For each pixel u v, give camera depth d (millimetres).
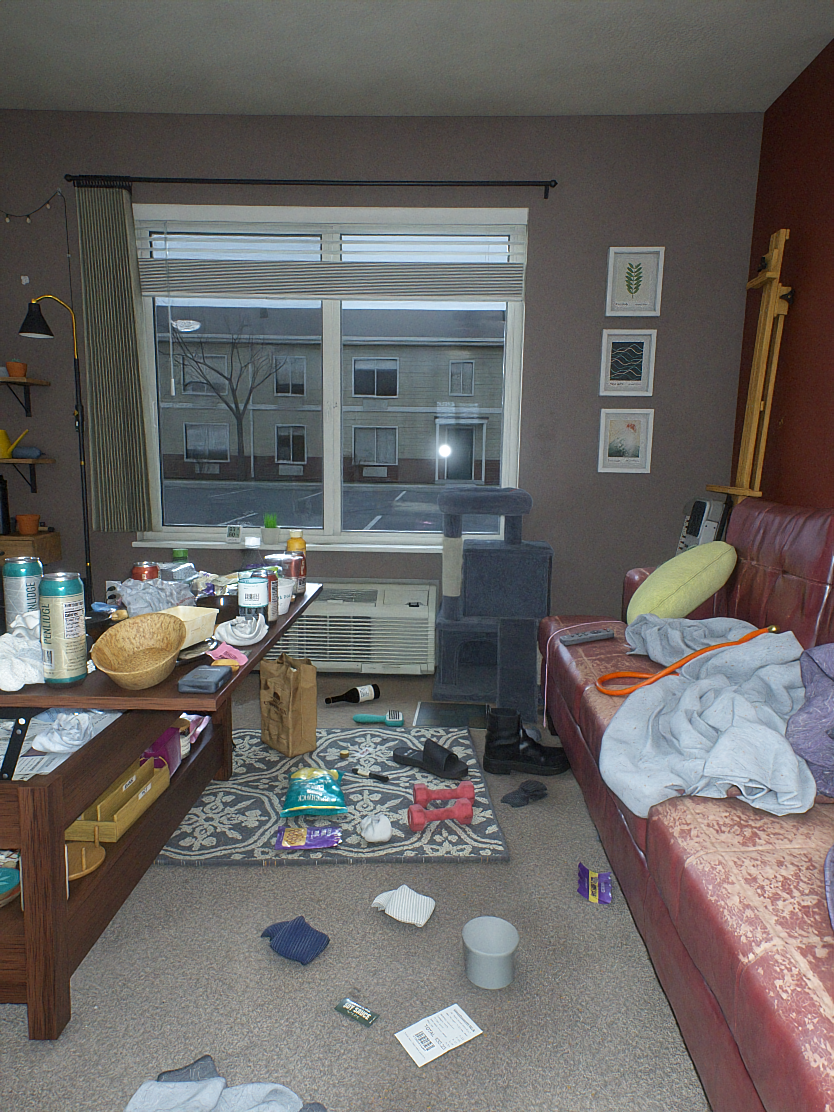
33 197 3246
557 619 2606
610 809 1613
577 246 3198
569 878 1770
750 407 2889
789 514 2108
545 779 2298
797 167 2791
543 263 3212
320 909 1636
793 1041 781
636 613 2205
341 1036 1291
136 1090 1187
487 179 3171
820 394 2561
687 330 3233
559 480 3347
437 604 3446
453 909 1642
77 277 3288
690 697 1530
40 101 3119
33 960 1256
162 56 2733
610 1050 1274
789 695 1557
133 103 3102
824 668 1337
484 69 2768
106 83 2946
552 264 3212
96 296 3225
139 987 1404
